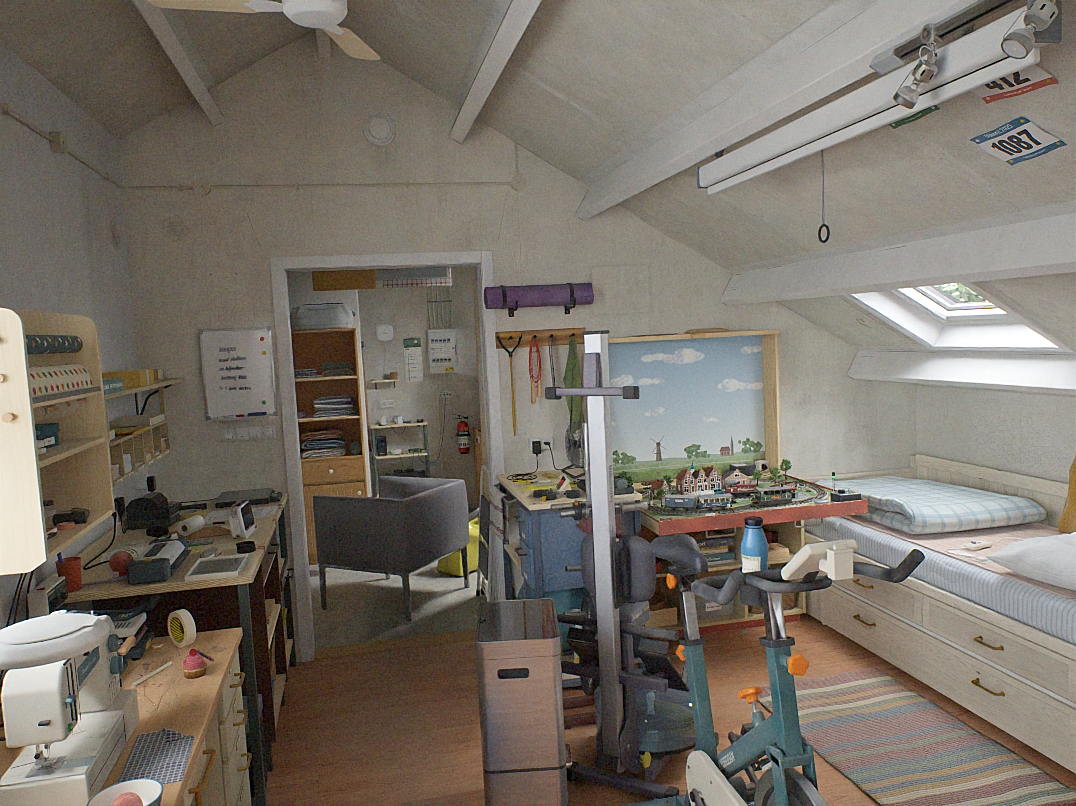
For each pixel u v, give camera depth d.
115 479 2.953
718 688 3.741
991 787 2.850
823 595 4.393
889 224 3.118
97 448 2.554
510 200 4.361
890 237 3.237
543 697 2.466
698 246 4.494
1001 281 3.111
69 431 2.533
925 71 1.742
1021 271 2.586
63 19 2.727
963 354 4.028
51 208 2.976
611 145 3.730
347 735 3.476
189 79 3.338
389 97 4.190
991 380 3.773
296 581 4.260
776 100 2.348
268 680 3.194
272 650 3.531
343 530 4.970
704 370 4.663
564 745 2.497
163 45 2.932
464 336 7.770
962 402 4.596
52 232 2.968
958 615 3.393
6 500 1.982
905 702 3.500
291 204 4.127
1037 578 3.077
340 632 4.712
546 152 4.253
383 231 4.233
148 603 2.492
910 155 2.593
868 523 4.147
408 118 4.217
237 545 3.026
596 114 3.486
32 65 2.878
